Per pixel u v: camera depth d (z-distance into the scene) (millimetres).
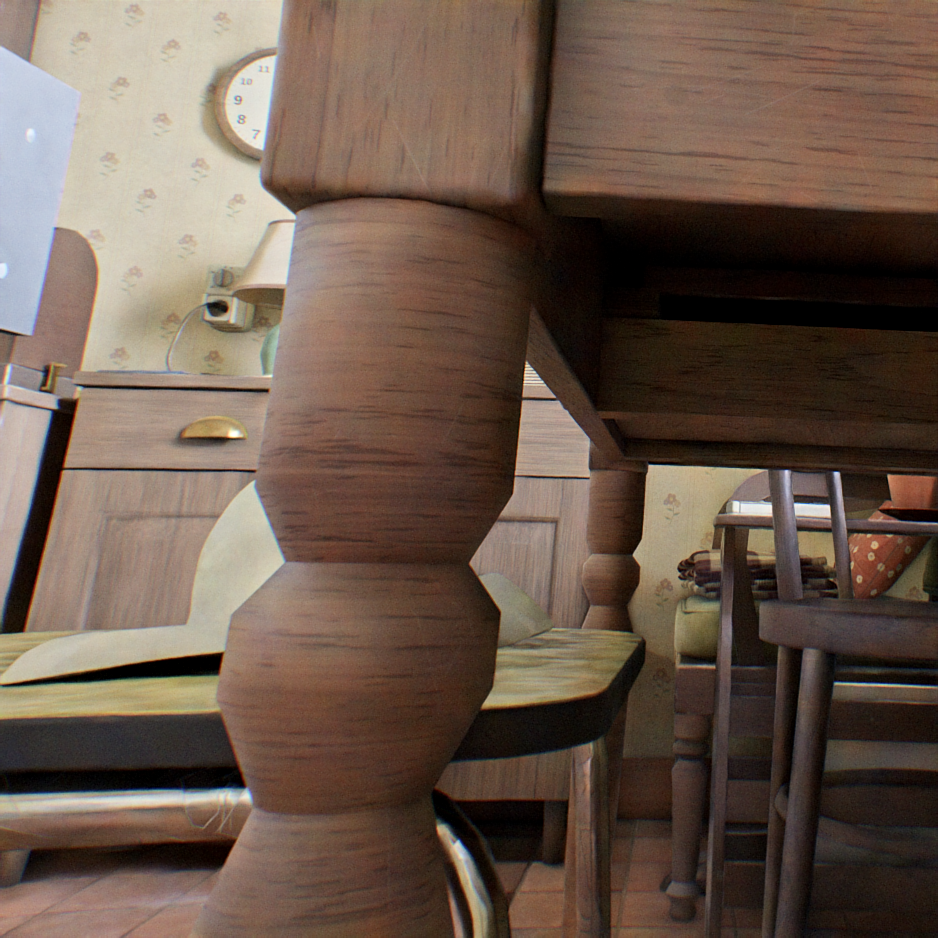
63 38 2527
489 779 1886
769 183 304
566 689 407
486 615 274
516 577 1965
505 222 290
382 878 252
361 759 252
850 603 1361
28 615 2003
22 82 733
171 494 1961
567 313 562
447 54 284
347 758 251
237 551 566
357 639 251
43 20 2533
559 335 534
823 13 318
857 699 1525
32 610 1907
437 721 261
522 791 1885
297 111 278
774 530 1432
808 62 314
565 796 1887
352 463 260
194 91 2519
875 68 315
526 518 1990
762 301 807
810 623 1113
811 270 839
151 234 2436
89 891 1814
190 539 1947
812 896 1458
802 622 1122
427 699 256
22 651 565
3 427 1891
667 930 1600
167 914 1691
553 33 311
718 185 303
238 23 2564
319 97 279
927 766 1542
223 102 2480
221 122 2468
